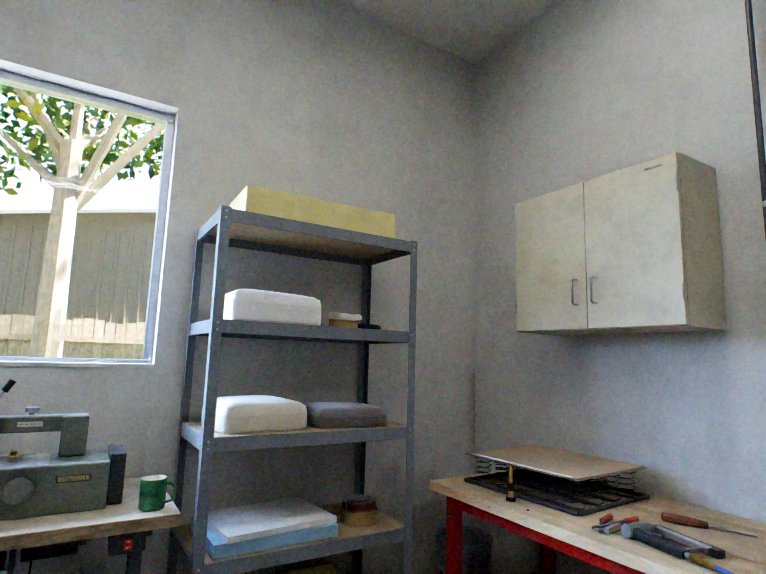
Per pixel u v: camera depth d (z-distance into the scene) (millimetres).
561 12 2777
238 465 2257
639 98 2318
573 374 2469
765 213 1778
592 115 2531
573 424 2440
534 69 2908
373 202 2809
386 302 2781
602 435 2303
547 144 2765
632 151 2321
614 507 1857
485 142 3210
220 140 2379
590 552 1570
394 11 2894
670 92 2194
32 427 1644
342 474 2524
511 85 3059
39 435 1881
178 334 2183
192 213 2272
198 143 2321
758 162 1874
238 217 1897
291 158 2567
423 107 3086
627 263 1966
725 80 2004
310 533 1941
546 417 2581
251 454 2293
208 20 2413
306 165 2609
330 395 2537
